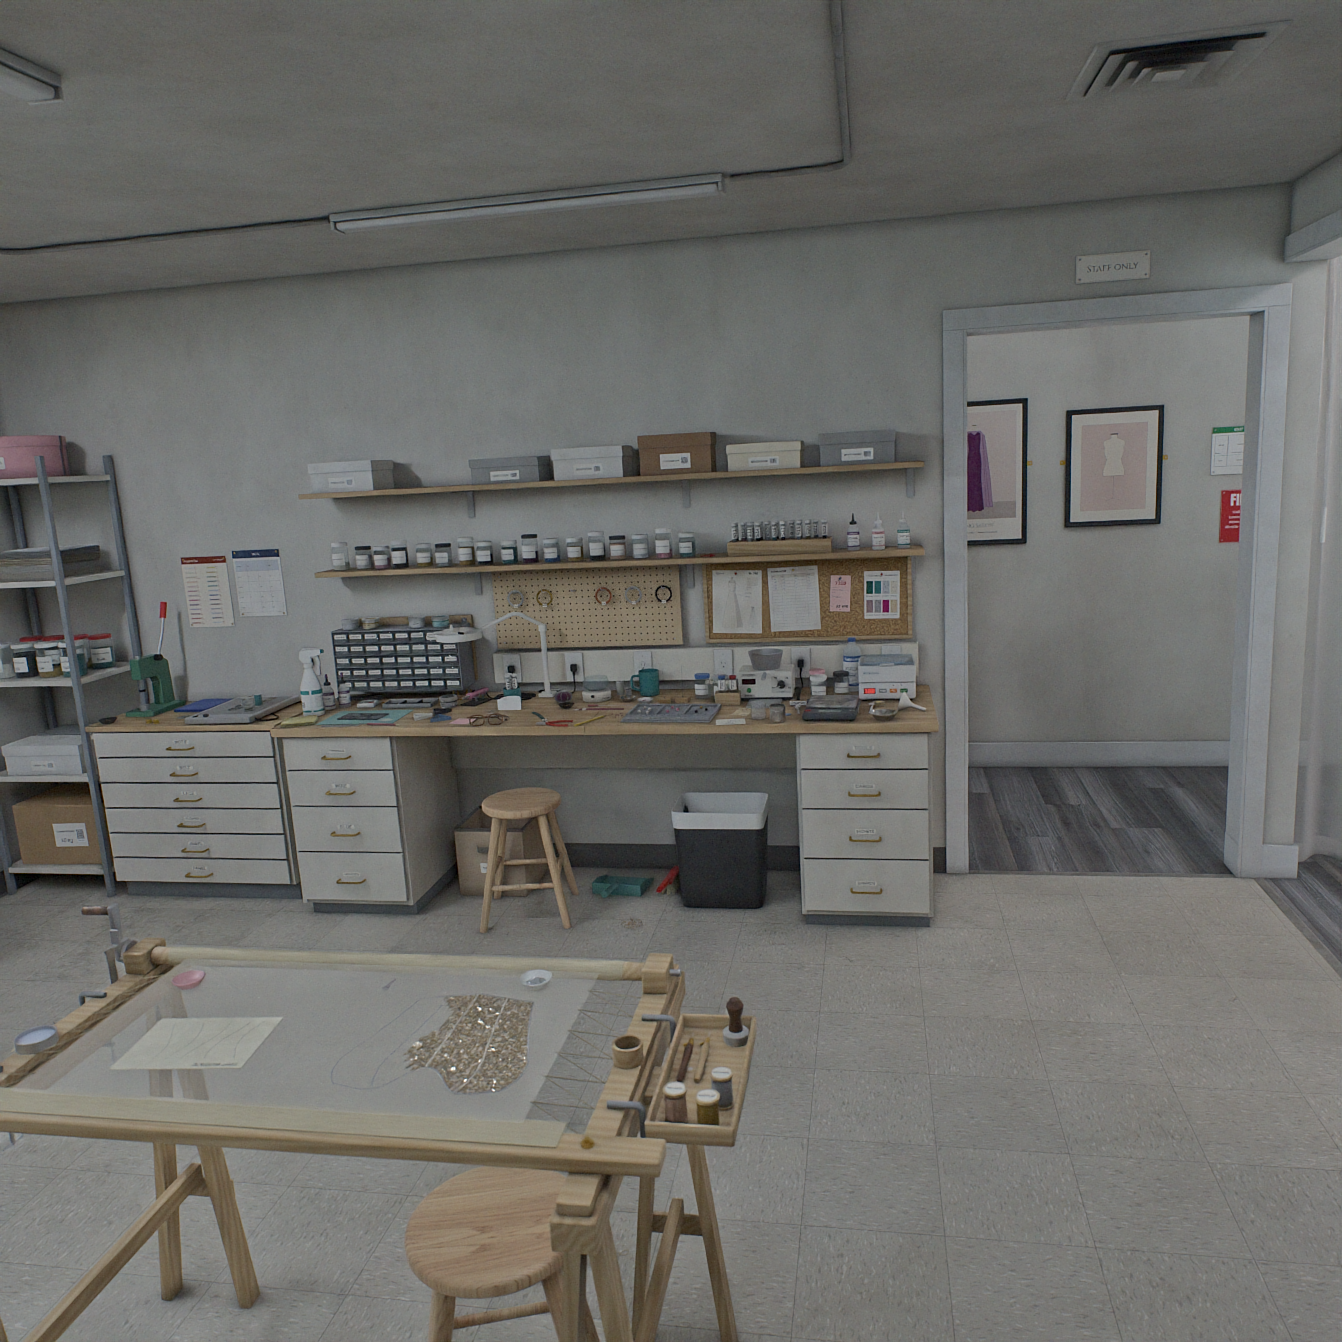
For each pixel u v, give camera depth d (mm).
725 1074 1536
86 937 4048
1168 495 5143
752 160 2909
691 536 4002
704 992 3371
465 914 4065
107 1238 2413
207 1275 2283
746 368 3967
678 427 4054
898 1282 2159
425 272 4106
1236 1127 2578
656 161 2866
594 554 4065
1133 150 3026
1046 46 2184
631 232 3739
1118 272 3680
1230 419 5030
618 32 1991
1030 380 5150
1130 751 5400
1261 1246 2200
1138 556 5222
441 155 2703
